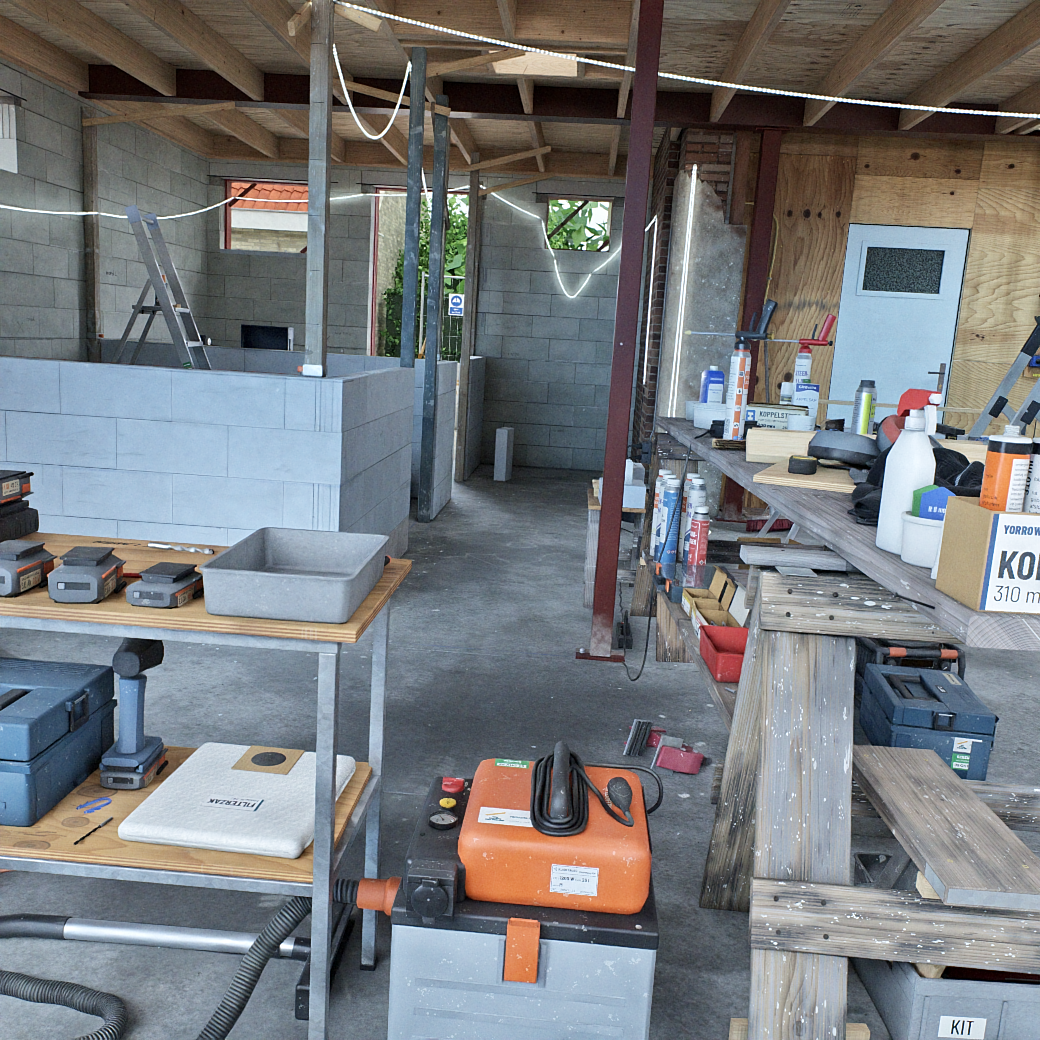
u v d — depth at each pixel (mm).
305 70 6624
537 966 1485
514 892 1488
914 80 6016
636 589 4382
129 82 6826
